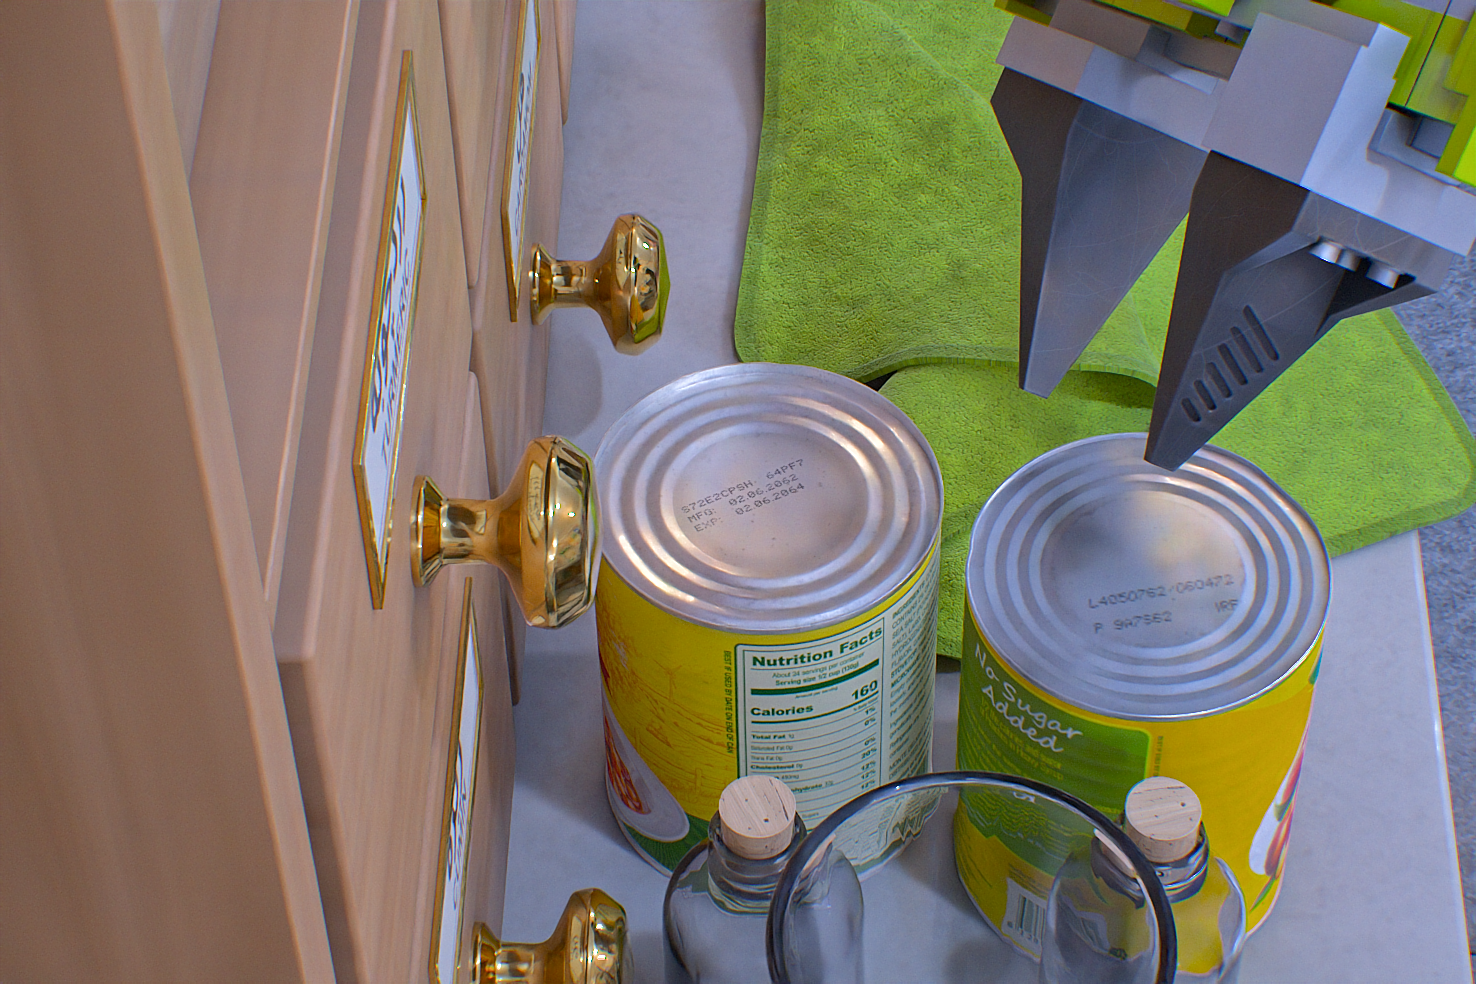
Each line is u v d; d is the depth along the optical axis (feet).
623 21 3.321
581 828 2.744
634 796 2.677
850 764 2.584
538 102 2.888
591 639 2.860
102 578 1.527
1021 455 2.931
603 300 2.819
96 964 1.757
